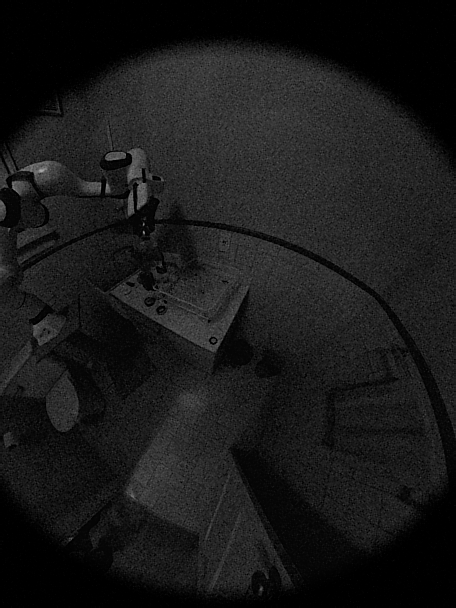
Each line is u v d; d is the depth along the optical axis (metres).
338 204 0.231
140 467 0.492
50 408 0.310
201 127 0.159
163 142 0.212
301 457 0.358
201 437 0.767
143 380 0.989
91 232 0.542
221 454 0.685
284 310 0.734
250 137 0.169
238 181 0.318
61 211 0.273
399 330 0.213
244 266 0.633
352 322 0.497
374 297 0.359
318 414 0.455
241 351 1.290
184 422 0.831
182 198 0.440
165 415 0.839
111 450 0.507
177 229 0.594
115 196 0.237
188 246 0.668
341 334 0.563
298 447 0.422
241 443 0.758
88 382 0.783
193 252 0.691
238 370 1.213
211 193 0.390
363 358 0.354
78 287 0.631
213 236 0.562
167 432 0.747
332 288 0.473
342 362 0.477
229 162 0.263
